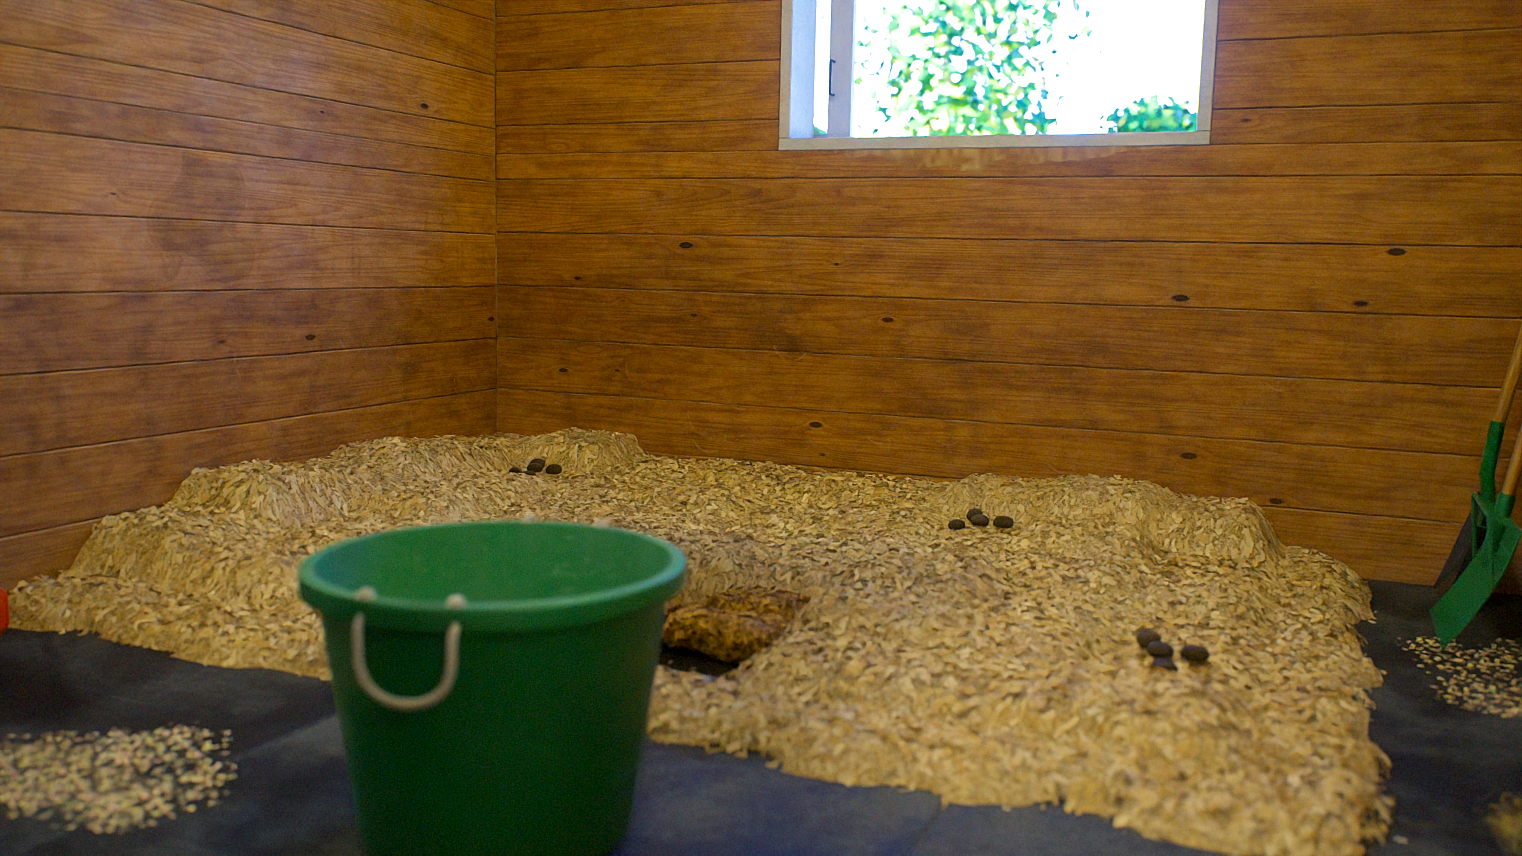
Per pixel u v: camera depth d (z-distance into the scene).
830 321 4.281
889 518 3.746
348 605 1.688
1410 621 3.267
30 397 3.077
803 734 2.266
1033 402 4.047
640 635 1.826
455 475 4.014
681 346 4.511
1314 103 3.642
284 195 3.779
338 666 1.786
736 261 4.390
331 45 3.912
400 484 3.772
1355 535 3.725
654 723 2.369
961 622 2.746
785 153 4.277
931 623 2.704
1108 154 3.875
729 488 4.057
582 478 4.245
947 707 2.351
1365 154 3.606
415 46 4.266
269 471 3.480
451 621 1.649
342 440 4.078
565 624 1.687
